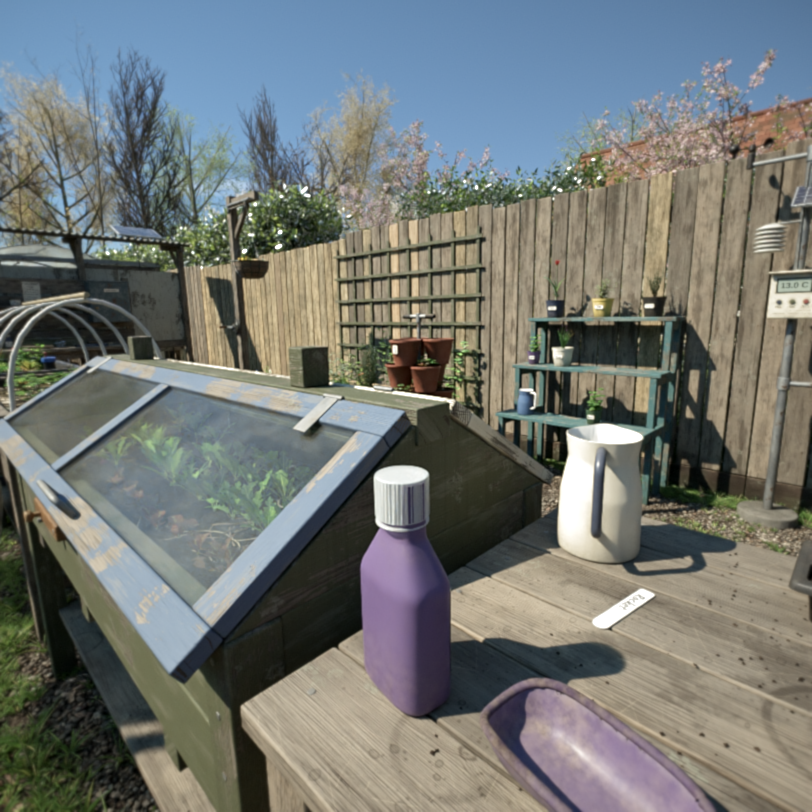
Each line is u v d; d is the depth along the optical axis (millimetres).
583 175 4391
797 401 2495
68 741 1259
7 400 2133
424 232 4070
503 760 306
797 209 2385
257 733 372
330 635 524
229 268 6546
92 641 1300
